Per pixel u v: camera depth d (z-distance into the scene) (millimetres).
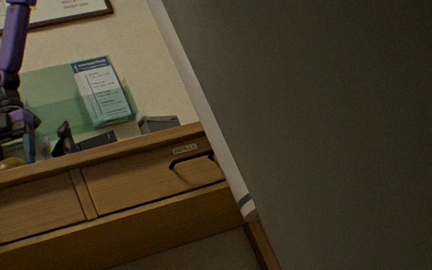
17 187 1716
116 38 2462
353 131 140
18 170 1709
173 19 207
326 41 142
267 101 161
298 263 171
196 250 2224
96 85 2329
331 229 151
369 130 136
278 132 160
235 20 164
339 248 150
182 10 191
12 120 1844
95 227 1745
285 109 155
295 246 169
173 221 1949
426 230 129
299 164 156
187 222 2008
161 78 2444
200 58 191
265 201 180
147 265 2163
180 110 2413
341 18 138
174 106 2413
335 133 144
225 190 1891
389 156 134
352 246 146
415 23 127
